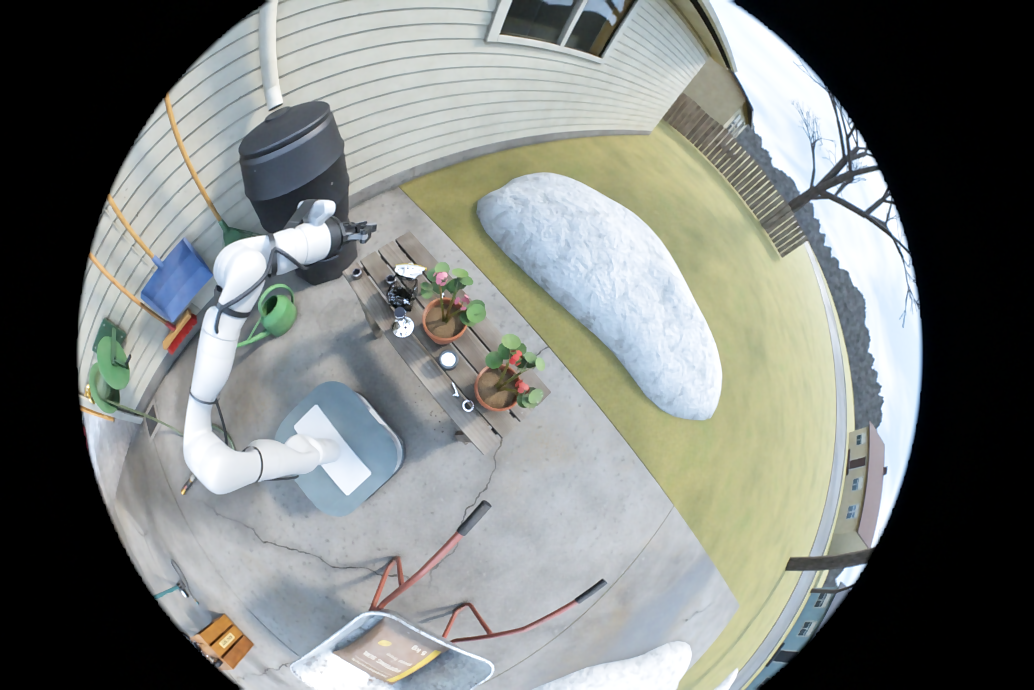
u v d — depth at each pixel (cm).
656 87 202.5
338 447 89.5
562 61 123.0
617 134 295.3
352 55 54.2
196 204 53.1
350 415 96.7
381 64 70.0
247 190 60.5
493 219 168.6
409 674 52.2
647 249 171.7
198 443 21.5
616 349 168.4
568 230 158.0
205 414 24.2
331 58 48.6
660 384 162.2
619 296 160.5
